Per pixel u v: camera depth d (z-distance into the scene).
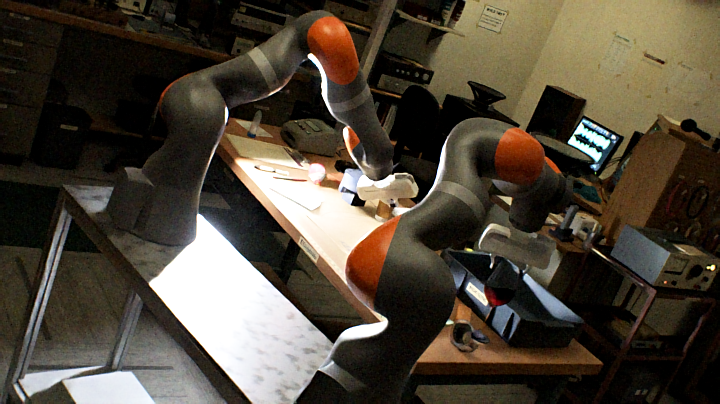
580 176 5.891
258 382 1.915
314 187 3.160
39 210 4.092
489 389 4.134
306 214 2.869
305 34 2.383
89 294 3.574
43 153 4.538
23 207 4.059
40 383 2.694
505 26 6.510
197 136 2.275
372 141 2.562
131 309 2.830
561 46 6.657
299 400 1.885
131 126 5.050
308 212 2.894
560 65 6.641
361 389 1.768
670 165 4.237
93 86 5.123
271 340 2.108
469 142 1.963
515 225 2.360
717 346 4.708
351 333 1.835
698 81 5.668
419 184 5.297
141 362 3.266
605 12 6.356
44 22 4.132
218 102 2.304
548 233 4.244
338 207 3.055
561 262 4.147
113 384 2.658
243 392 1.859
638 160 4.389
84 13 4.226
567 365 2.544
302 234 2.696
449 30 5.979
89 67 5.059
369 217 3.080
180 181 2.344
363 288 1.752
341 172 3.449
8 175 4.322
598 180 6.002
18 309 3.285
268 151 3.337
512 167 1.934
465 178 1.882
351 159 3.691
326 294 4.431
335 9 5.184
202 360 1.970
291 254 3.980
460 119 6.329
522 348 2.516
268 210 2.878
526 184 2.026
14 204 4.053
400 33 6.057
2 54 4.103
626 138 6.069
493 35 6.491
